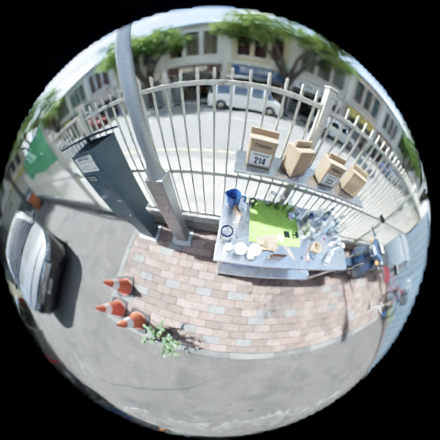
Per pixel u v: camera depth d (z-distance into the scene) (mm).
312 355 890
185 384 794
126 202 1069
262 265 858
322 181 682
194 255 1786
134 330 1174
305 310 1314
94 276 1497
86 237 1855
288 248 909
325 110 410
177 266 1700
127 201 1081
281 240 946
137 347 1040
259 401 548
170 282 1582
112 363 773
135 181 1140
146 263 1699
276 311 1363
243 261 877
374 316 827
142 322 1205
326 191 678
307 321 1222
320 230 832
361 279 1377
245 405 526
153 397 545
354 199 667
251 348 1115
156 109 643
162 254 1794
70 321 936
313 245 872
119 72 232
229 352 1106
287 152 642
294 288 1505
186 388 750
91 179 804
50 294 785
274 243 920
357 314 1038
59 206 2344
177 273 1664
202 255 1790
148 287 1523
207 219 1800
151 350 1050
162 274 1632
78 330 905
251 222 1031
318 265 829
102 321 1141
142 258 1733
